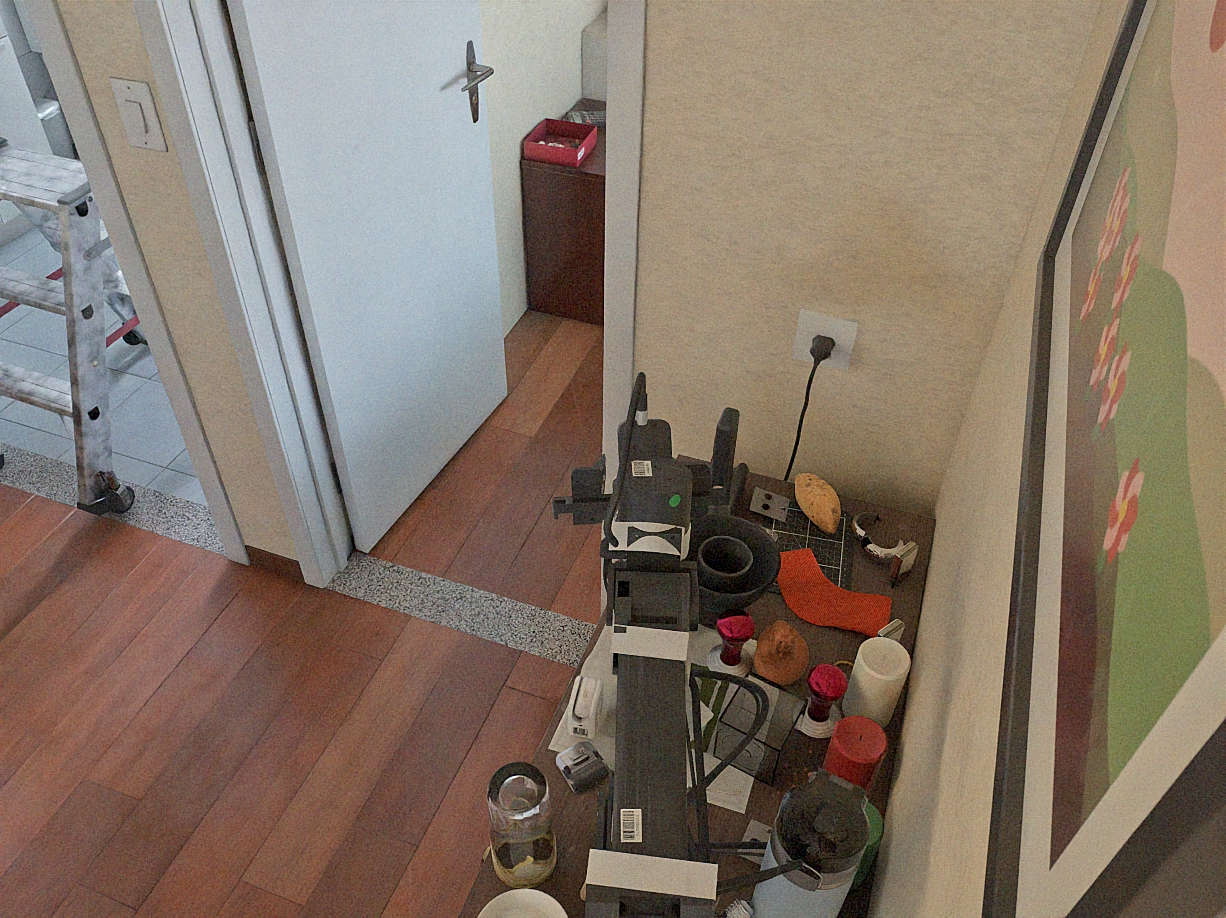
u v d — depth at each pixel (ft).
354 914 5.832
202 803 6.333
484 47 8.185
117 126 5.332
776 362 4.835
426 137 6.918
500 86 8.654
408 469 8.129
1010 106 3.697
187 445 7.031
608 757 3.722
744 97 4.034
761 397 5.006
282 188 5.752
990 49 3.593
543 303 10.458
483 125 7.568
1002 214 3.974
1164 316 1.381
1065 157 3.296
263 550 7.658
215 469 7.120
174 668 7.102
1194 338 1.214
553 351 10.042
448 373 8.261
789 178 4.194
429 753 6.640
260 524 7.439
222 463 7.088
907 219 4.129
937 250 4.171
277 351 6.324
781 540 4.565
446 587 7.713
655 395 5.244
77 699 6.887
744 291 4.636
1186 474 1.114
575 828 3.514
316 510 7.277
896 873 2.902
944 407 4.664
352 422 7.157
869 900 3.341
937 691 3.071
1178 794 0.820
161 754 6.586
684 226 4.522
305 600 7.593
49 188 7.294
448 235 7.591
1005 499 2.703
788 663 3.909
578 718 3.692
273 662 7.160
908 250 4.217
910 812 2.954
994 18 3.522
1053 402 2.104
